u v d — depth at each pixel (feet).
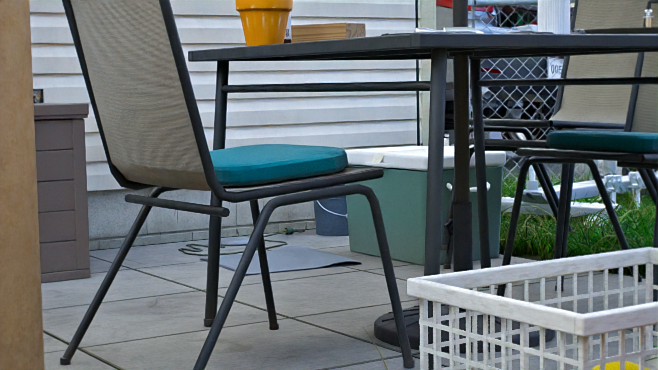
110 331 10.013
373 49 7.657
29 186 6.494
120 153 8.572
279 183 8.152
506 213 15.161
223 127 10.011
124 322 10.384
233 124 15.998
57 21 14.619
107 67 8.300
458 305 6.486
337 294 11.537
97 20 8.212
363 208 14.086
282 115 16.399
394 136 17.442
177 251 14.777
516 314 6.082
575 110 13.223
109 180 15.092
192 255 14.402
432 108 7.465
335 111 16.862
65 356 8.820
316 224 16.132
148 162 8.241
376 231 8.368
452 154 13.187
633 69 12.629
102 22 8.157
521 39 7.661
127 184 8.839
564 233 11.486
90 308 8.898
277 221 16.556
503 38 7.579
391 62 17.331
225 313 7.589
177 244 15.429
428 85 7.534
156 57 7.692
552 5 8.969
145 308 11.019
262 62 16.178
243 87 9.641
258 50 8.947
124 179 8.823
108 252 14.813
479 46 7.480
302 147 8.664
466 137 9.486
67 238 12.680
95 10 8.192
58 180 12.593
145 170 8.374
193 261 13.909
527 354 7.350
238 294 11.648
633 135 9.749
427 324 6.829
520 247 13.949
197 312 10.773
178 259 14.094
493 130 13.053
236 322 10.284
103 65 8.344
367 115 17.162
